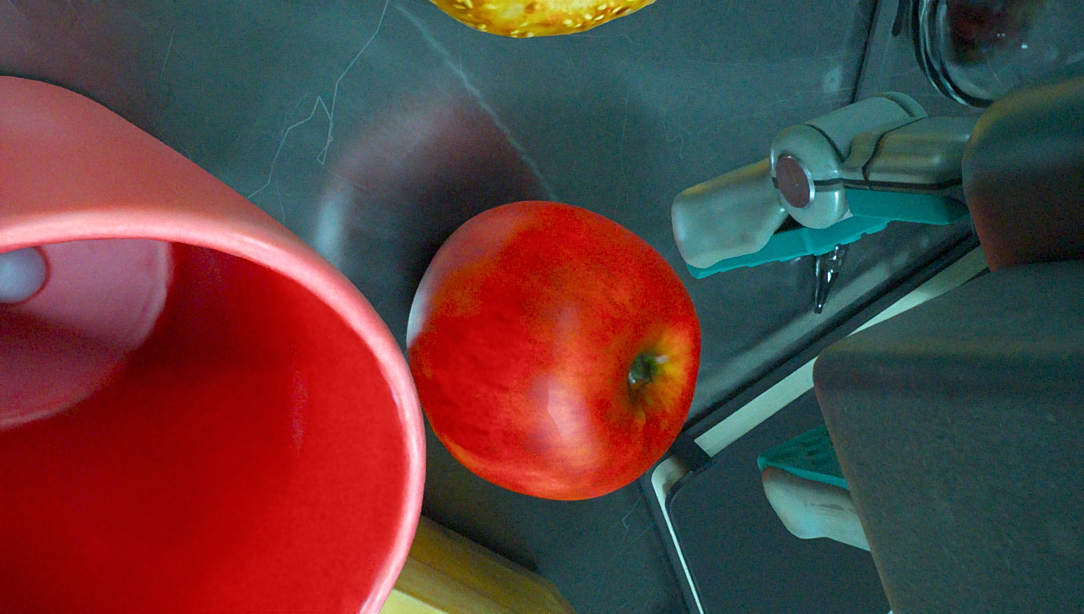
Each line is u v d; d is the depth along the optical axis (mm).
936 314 85
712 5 291
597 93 287
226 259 219
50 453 241
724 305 344
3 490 232
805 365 368
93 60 227
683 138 307
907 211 126
